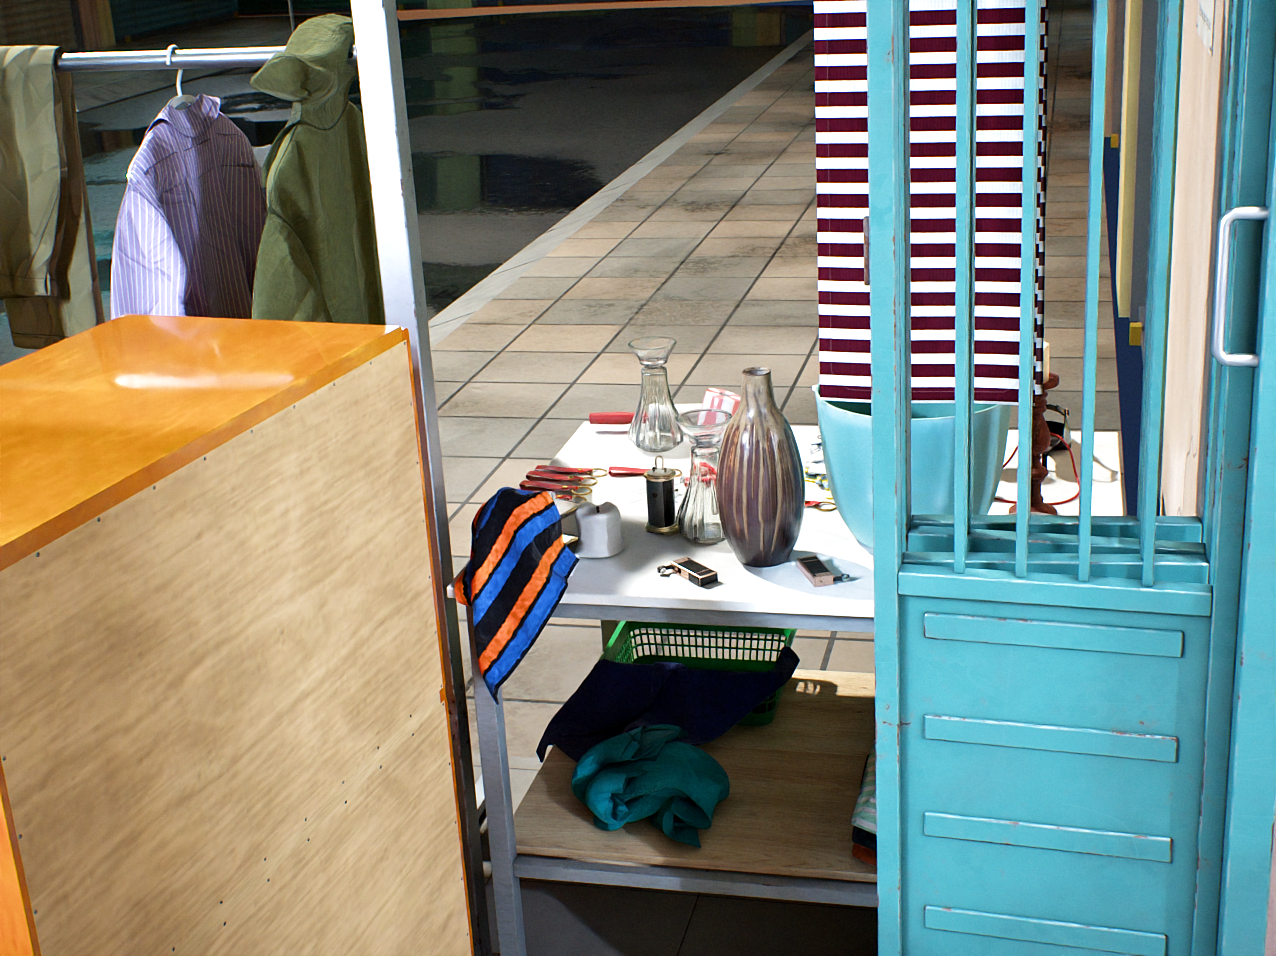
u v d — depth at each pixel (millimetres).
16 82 2990
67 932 1730
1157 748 2090
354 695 2240
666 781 2826
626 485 2996
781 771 2996
